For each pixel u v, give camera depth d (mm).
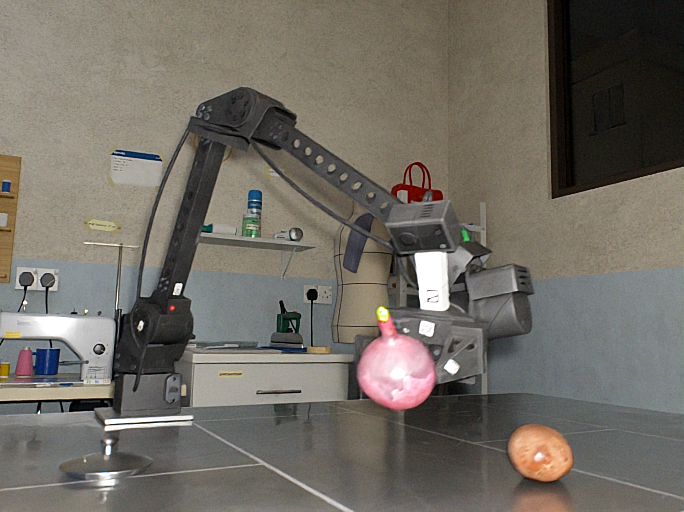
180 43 2598
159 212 2480
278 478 600
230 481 583
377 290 2394
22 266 2225
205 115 909
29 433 808
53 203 2296
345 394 2190
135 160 2455
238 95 867
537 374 2511
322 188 2848
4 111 2251
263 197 2702
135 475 597
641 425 1023
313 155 797
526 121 2693
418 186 3113
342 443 793
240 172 2664
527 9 2746
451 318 568
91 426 875
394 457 713
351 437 839
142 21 2531
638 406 2072
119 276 2182
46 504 495
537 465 582
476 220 2961
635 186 2153
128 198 2428
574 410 1206
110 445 613
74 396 1733
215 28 2681
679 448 818
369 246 2389
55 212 2296
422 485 587
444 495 553
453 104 3218
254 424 931
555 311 2449
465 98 3124
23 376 1986
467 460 707
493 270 611
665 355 1996
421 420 1017
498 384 2723
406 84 3147
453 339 539
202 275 2535
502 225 2784
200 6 2659
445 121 3243
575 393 2323
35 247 2251
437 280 603
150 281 2433
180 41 2599
